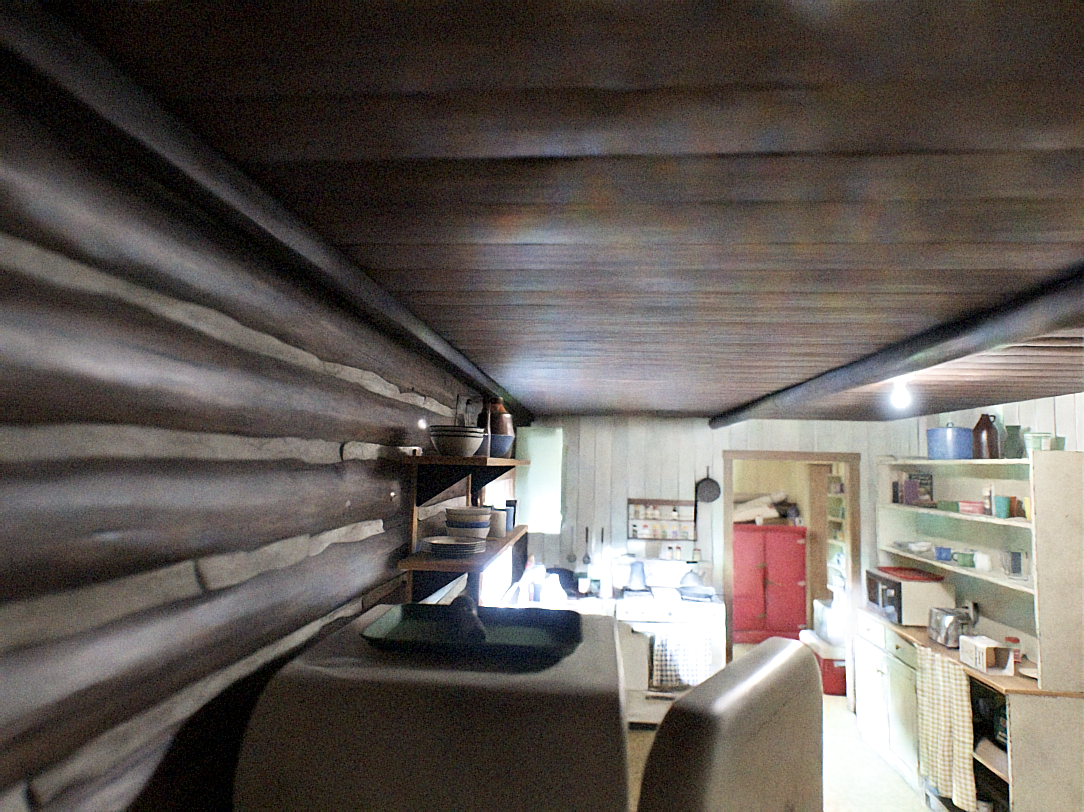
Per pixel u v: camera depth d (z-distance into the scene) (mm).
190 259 867
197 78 682
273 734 917
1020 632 3377
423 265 1316
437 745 896
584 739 892
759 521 6764
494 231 1111
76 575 700
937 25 571
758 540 6747
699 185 908
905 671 3750
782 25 576
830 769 3948
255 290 1033
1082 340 1867
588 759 875
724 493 5075
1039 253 1146
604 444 5203
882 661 4048
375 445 1677
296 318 1180
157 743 850
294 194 977
